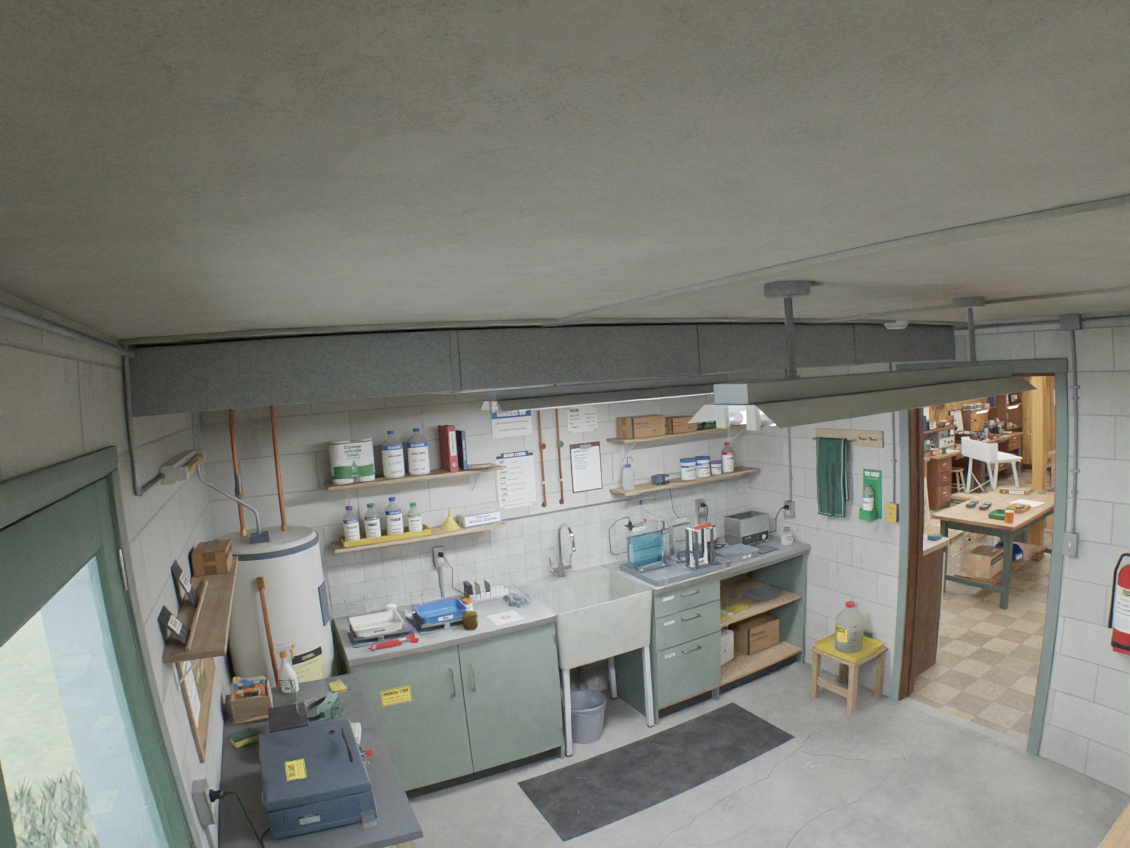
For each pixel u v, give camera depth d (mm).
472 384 1801
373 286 996
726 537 4210
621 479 4061
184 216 497
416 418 3446
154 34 223
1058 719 2448
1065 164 445
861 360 2600
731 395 1201
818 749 3041
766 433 4363
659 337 2097
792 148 458
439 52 290
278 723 1980
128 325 1089
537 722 3142
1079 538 2399
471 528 3409
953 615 4457
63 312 842
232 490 2999
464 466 3396
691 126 413
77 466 880
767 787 2782
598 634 3294
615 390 2710
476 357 1805
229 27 233
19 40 204
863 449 3607
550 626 3169
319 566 2843
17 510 620
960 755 2700
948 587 5059
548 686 3168
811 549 4038
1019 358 2654
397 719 2800
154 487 1597
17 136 281
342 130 374
